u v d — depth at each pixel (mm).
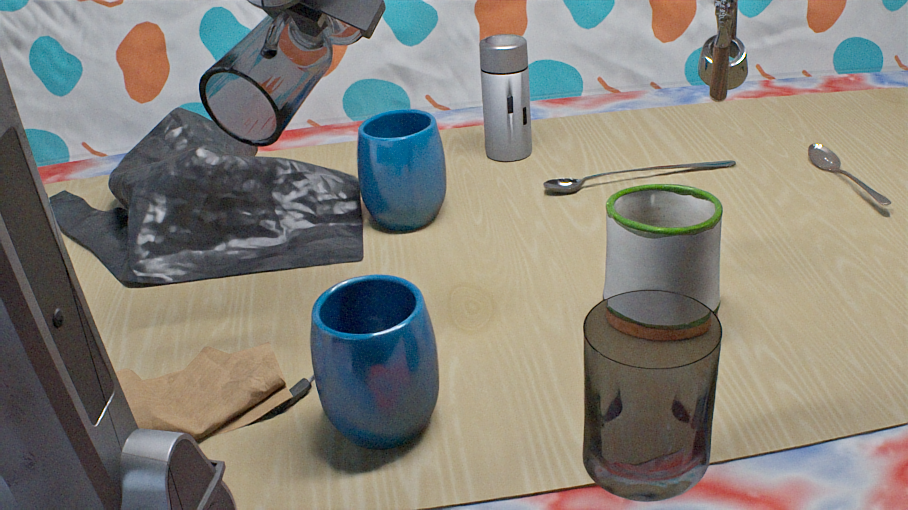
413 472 597
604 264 802
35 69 1055
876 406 610
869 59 1181
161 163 852
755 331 700
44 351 284
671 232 644
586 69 1146
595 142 1028
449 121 1118
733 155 976
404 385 584
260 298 796
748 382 647
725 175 936
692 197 702
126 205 884
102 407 319
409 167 838
